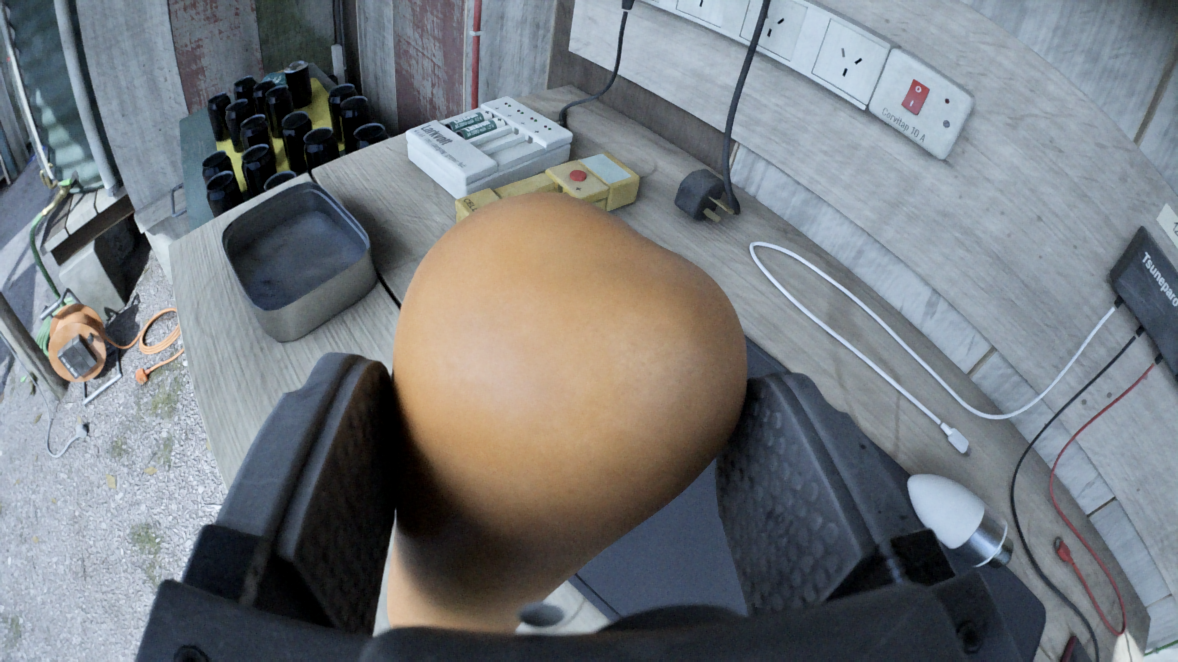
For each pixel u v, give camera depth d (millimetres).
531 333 67
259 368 306
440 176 444
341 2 1115
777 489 79
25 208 1513
